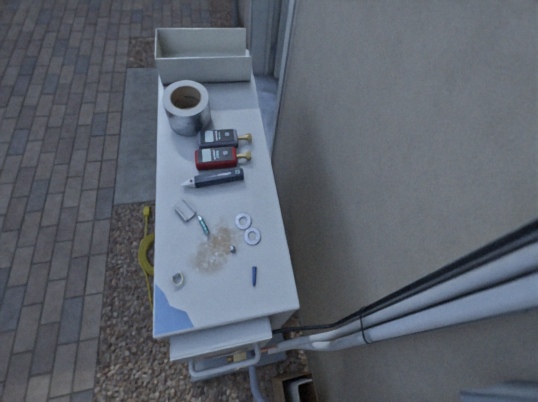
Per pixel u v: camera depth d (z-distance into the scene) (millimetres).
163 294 515
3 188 1604
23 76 2011
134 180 1724
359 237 691
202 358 607
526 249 278
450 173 398
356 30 609
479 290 366
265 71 2264
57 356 1266
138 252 1522
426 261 464
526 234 257
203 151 641
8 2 2374
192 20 2548
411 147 473
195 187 627
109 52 2230
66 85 2018
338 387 952
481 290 363
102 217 1593
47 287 1396
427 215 451
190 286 527
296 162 1191
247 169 665
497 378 357
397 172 517
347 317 684
